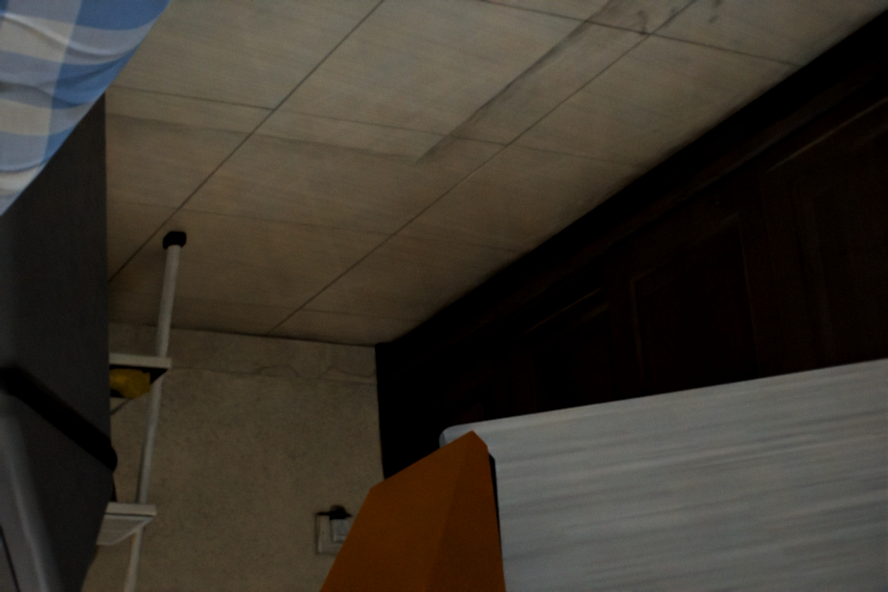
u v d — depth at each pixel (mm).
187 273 3381
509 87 2752
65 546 2008
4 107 659
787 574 164
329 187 3058
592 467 202
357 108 2781
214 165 2937
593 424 218
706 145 2953
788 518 178
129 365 3083
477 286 3568
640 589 166
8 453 1904
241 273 3403
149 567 3481
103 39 616
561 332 3307
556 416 223
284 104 2748
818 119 2684
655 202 3004
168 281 3189
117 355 3072
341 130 2851
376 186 3069
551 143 2957
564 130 2913
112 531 3189
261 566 3593
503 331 3481
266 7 2462
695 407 219
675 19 2583
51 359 2042
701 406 219
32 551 1946
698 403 220
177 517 3543
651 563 171
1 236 1955
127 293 3457
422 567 158
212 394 3665
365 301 3601
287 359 3760
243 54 2585
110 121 2753
